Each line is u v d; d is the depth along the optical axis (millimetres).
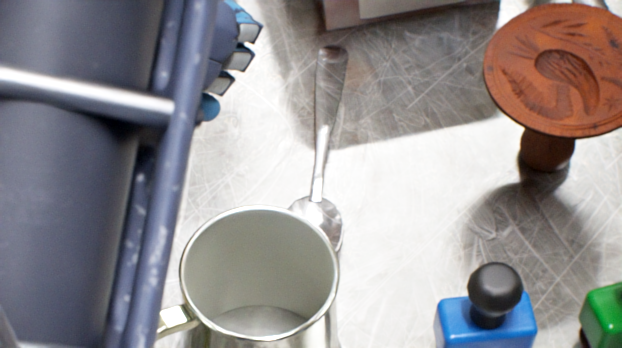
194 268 810
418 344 882
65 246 363
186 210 937
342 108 979
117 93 358
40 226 359
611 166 949
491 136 964
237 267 849
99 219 369
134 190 411
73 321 368
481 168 950
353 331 888
